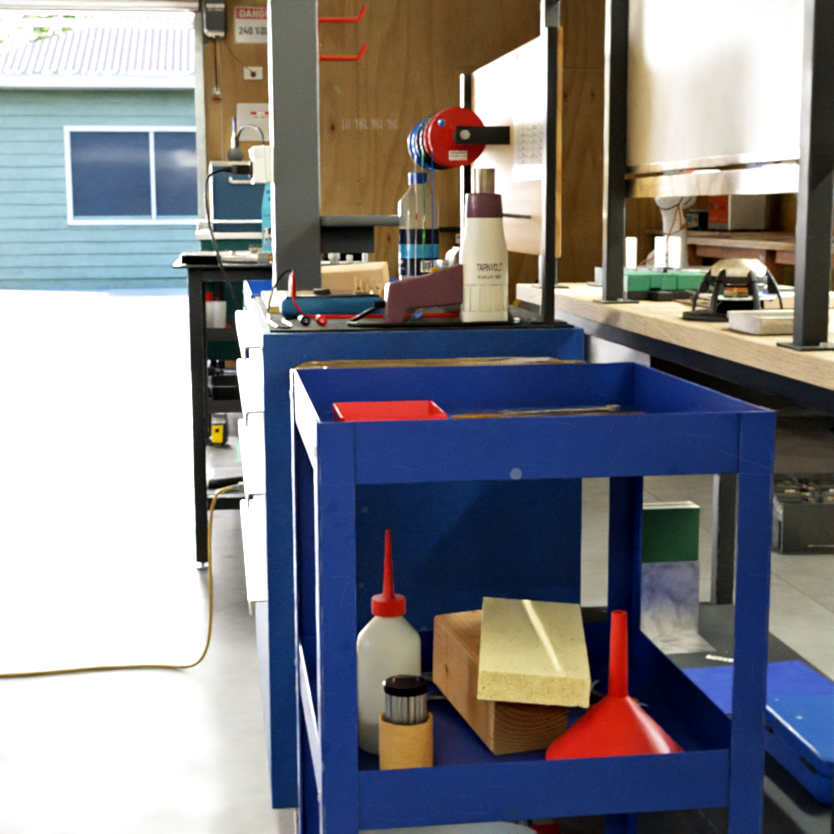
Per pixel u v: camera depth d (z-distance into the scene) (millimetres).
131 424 7004
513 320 2112
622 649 1453
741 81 1752
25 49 19081
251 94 9010
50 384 8652
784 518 4276
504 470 1311
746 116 1739
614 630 1453
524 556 2129
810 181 1489
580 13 9225
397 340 2054
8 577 4076
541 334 2082
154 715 2952
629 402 1777
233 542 4493
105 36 19730
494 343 2074
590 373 1764
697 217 8669
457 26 9127
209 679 3178
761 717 1380
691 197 6684
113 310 15155
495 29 9164
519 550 2126
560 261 9446
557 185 2104
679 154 1994
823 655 3326
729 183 1801
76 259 19317
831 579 4007
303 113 2957
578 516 2131
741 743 1381
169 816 2458
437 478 1303
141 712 2970
